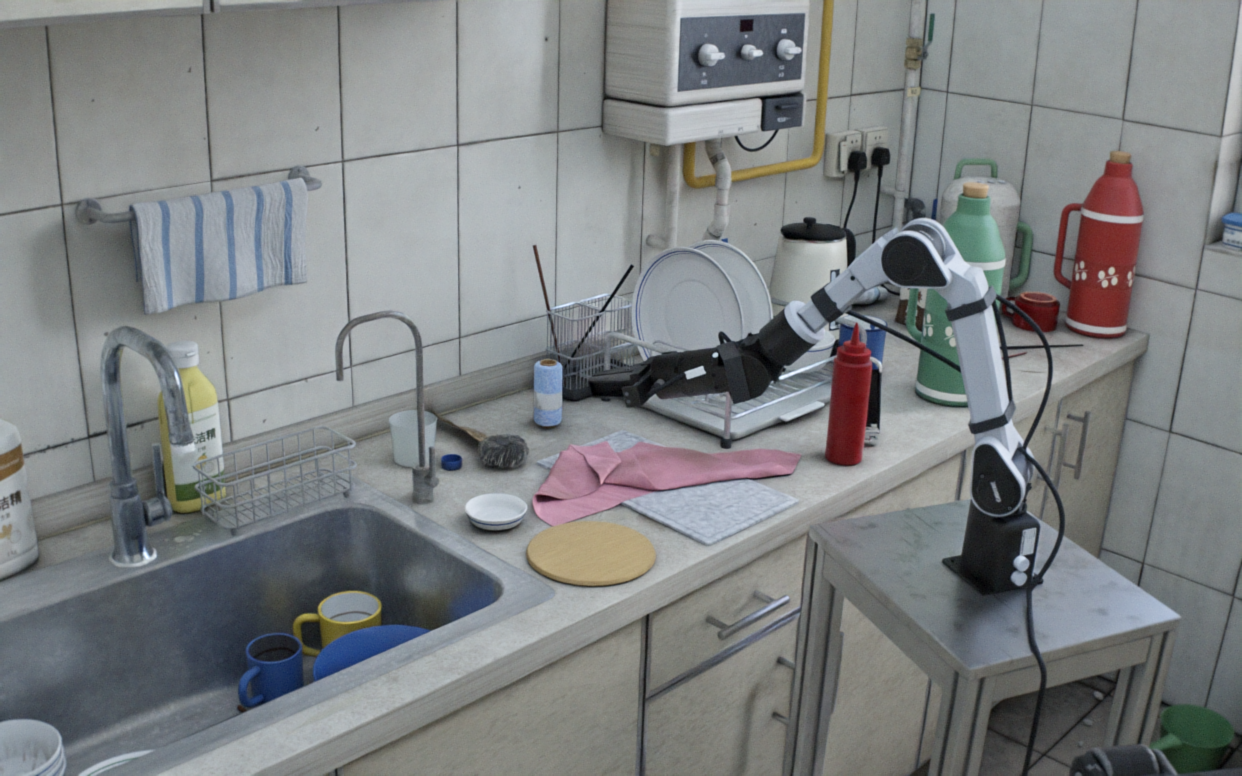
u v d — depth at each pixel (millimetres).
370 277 1816
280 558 1606
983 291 1394
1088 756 449
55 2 1084
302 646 1627
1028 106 2543
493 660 1324
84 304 1513
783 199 2470
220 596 1553
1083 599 1434
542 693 1427
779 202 2463
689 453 1823
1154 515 2545
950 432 1950
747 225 2410
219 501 1613
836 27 2446
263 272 1605
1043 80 2505
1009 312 2525
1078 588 1458
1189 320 2401
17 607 1372
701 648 1634
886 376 2183
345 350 1818
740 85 2053
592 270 2141
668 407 1969
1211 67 2252
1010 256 2517
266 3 1235
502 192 1951
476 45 1838
